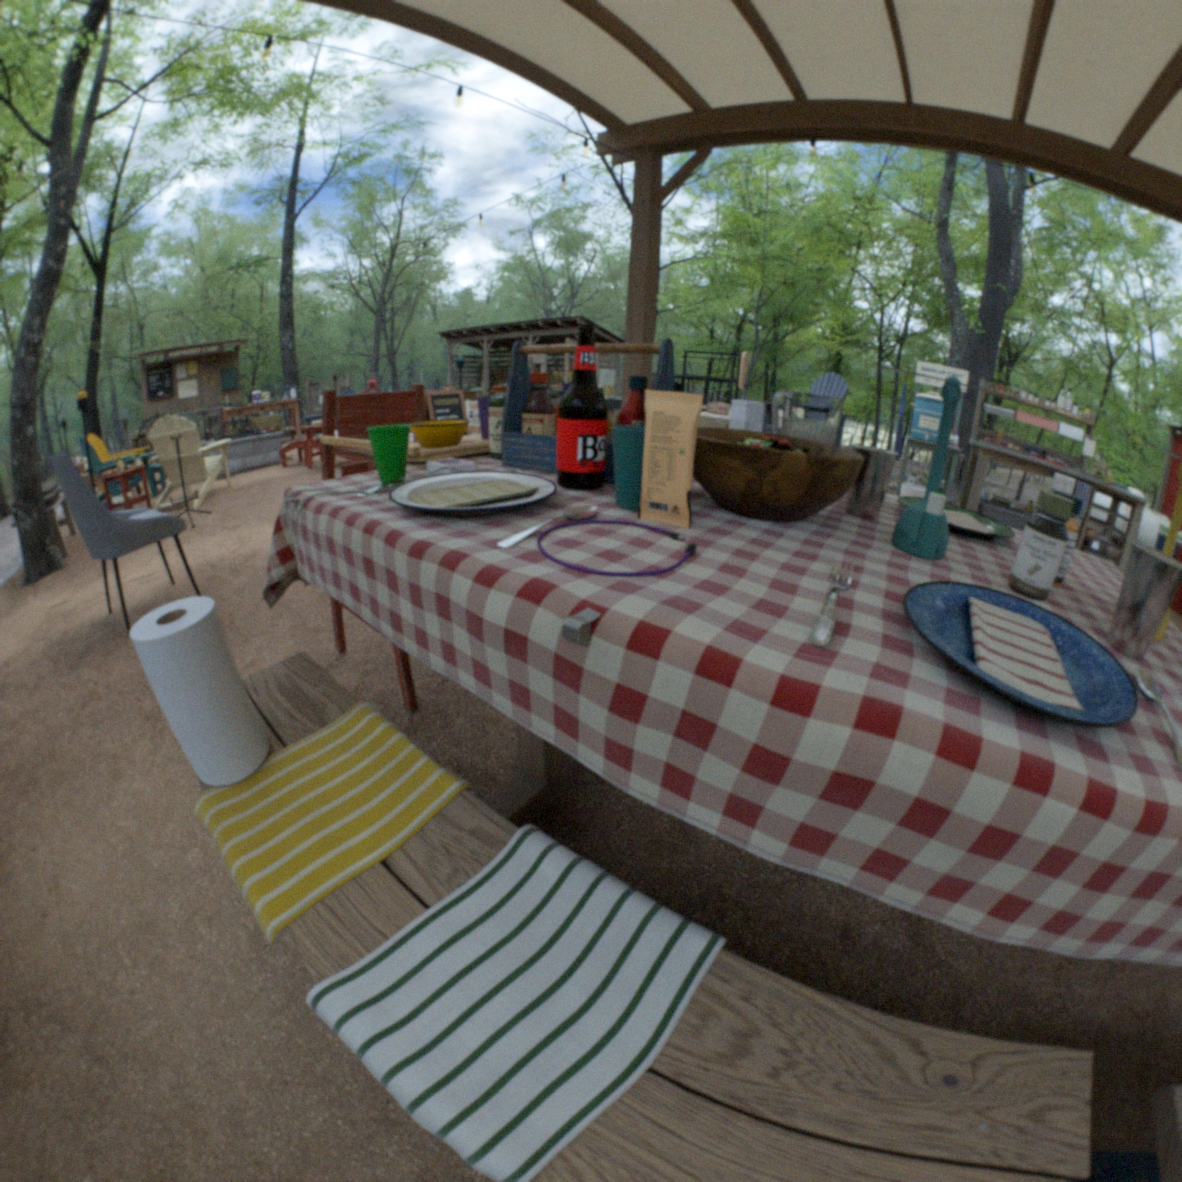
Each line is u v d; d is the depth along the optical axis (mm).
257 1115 283
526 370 946
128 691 1171
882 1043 248
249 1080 340
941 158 4796
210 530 2821
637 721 369
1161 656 313
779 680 302
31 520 1715
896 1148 140
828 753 274
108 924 469
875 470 700
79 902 466
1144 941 124
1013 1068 162
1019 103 785
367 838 462
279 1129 277
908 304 7133
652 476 595
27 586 1739
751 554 536
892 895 271
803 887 838
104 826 685
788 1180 142
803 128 1713
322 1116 334
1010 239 3745
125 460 3364
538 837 491
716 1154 179
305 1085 378
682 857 928
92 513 1243
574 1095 237
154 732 1040
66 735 886
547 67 1592
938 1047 223
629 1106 228
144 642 383
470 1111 211
